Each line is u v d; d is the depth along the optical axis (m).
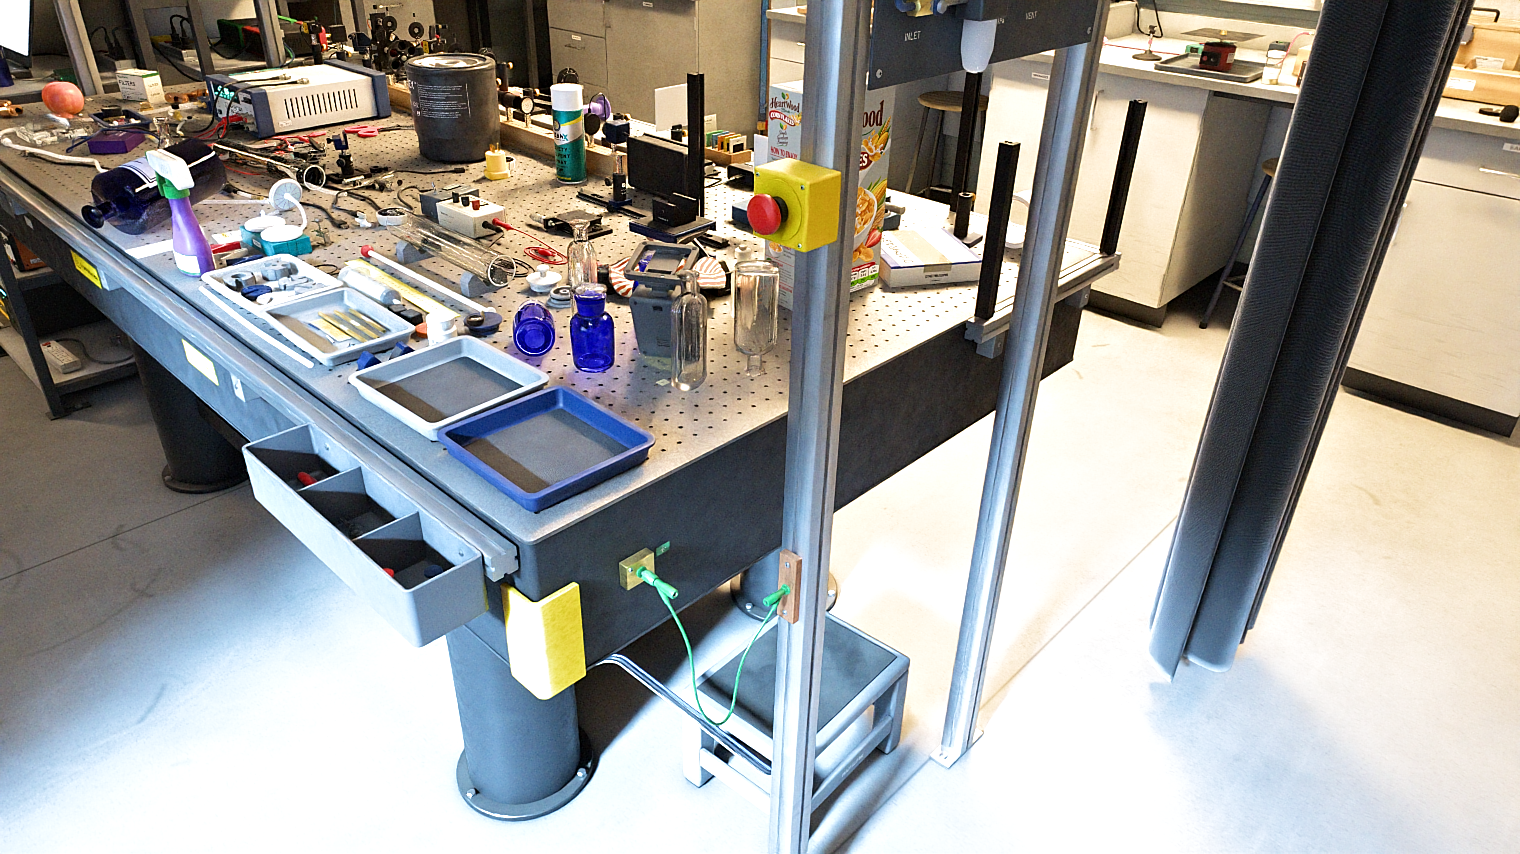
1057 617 2.264
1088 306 3.841
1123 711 2.019
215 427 2.456
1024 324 1.475
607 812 1.779
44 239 2.071
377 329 1.392
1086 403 3.157
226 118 2.204
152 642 2.126
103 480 2.653
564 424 1.179
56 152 2.141
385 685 2.034
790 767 1.400
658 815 1.776
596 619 1.106
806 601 1.246
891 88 1.440
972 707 1.850
